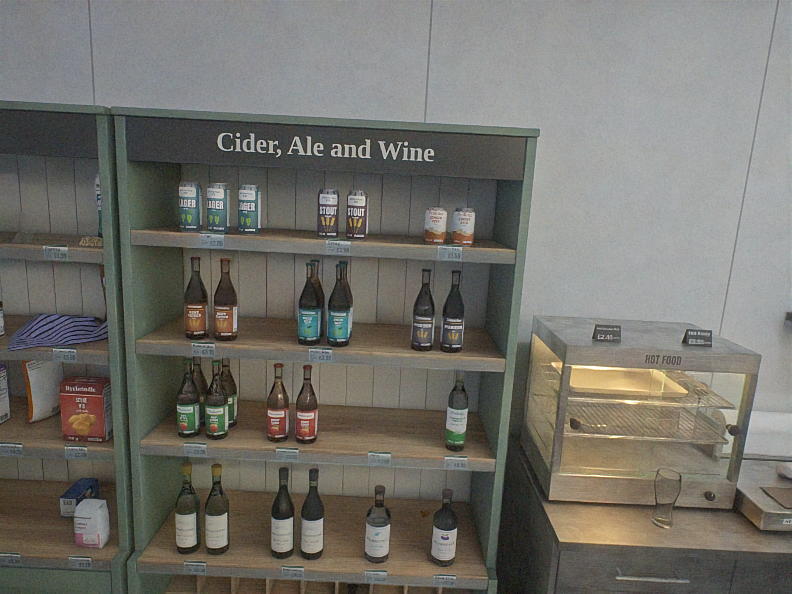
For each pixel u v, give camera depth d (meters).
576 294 1.954
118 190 1.504
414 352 1.627
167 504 1.899
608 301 1.958
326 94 1.825
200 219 1.586
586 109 1.829
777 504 1.523
